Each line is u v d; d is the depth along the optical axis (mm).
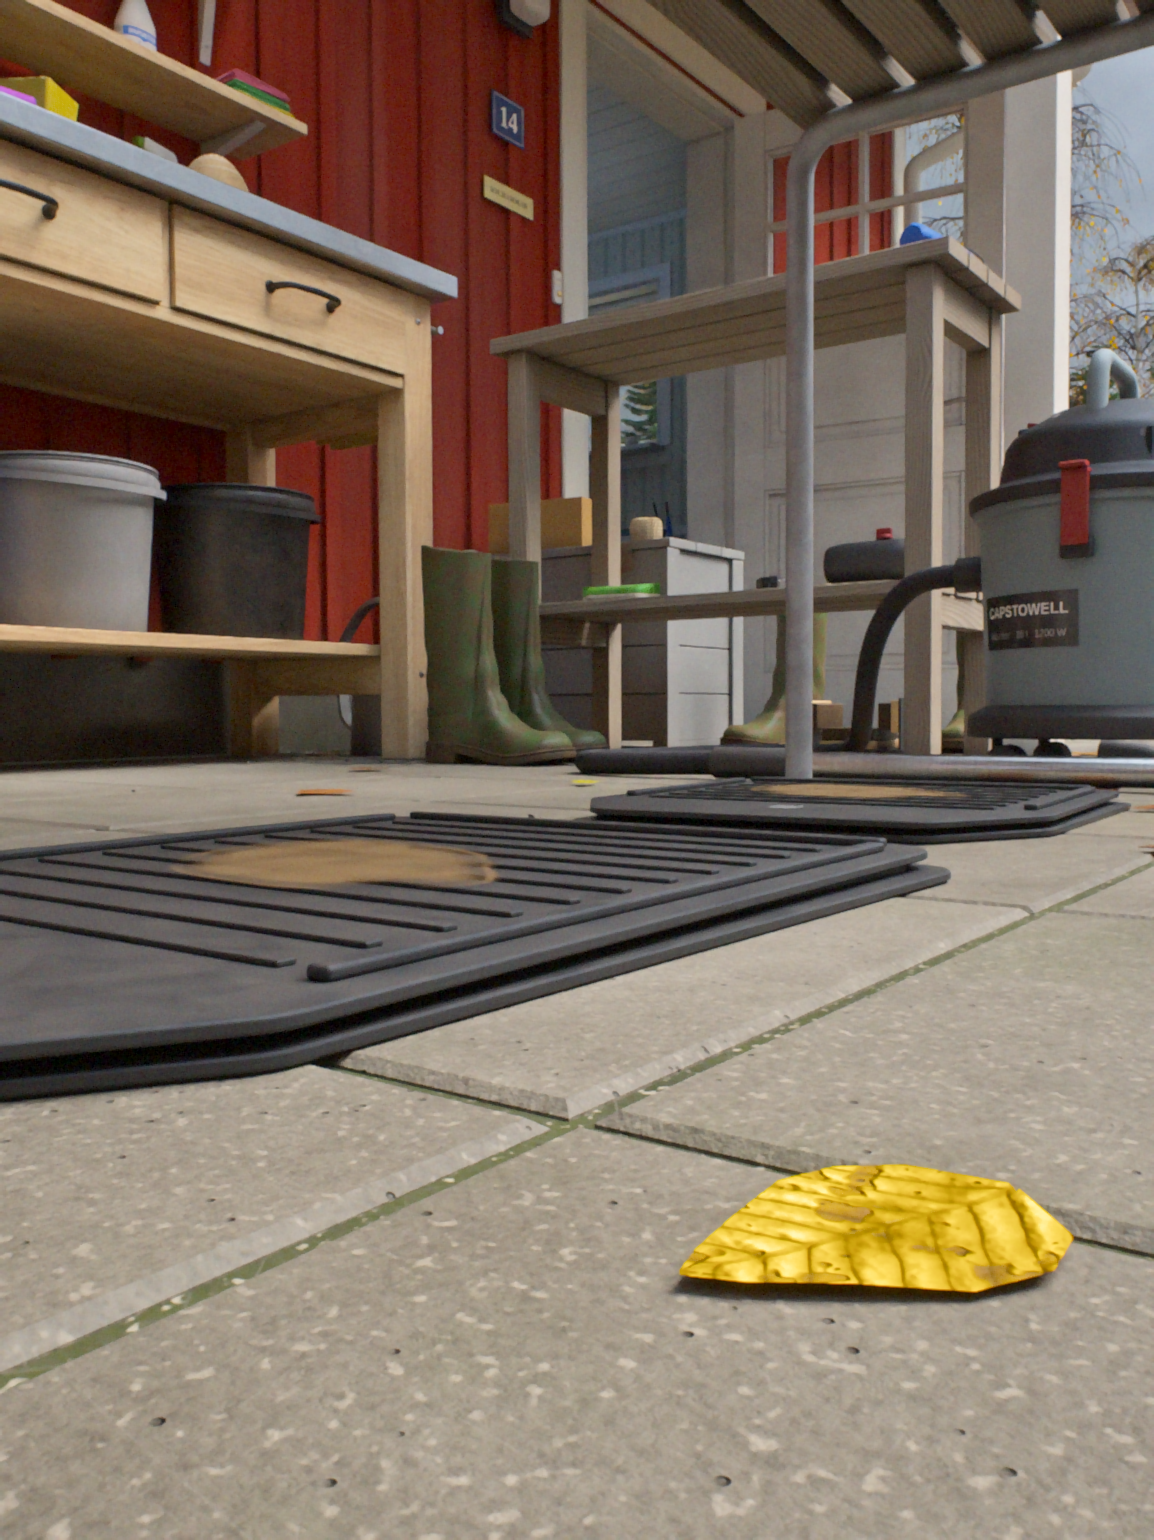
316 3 2781
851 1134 270
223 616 2140
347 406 2374
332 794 1386
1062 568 1465
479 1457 154
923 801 991
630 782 1574
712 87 4136
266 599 2166
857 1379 171
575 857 625
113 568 1921
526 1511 144
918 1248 208
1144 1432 158
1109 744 1833
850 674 4125
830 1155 257
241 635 2151
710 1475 150
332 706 2868
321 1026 342
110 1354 179
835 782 1256
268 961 373
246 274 1975
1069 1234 210
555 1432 159
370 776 1744
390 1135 273
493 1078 313
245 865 593
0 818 1098
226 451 2565
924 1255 205
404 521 2282
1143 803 1184
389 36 2969
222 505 2104
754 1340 182
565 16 3491
